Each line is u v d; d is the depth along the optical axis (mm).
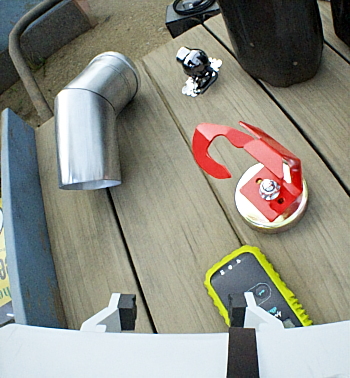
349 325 147
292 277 309
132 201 425
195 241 367
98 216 437
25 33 2056
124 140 478
